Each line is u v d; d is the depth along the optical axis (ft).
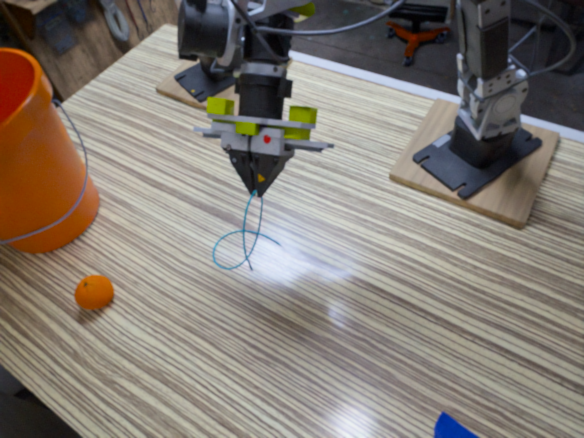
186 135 3.009
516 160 2.464
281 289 2.232
